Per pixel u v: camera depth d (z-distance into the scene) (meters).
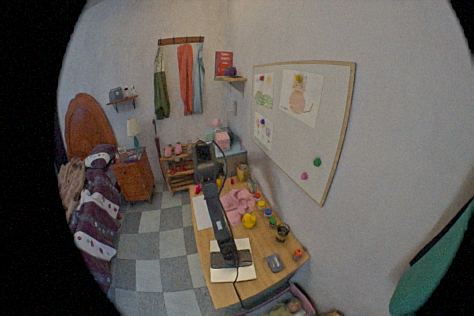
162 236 0.786
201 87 1.358
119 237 0.471
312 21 0.338
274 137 0.608
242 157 0.967
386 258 0.171
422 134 0.133
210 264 0.367
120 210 0.726
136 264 0.396
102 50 0.430
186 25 1.046
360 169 0.282
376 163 0.241
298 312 0.398
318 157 0.396
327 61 0.319
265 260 0.441
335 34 0.284
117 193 0.706
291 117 0.489
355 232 0.283
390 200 0.200
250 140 0.901
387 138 0.213
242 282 0.339
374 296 0.148
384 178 0.220
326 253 0.382
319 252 0.416
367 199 0.260
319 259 0.413
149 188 1.061
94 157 0.468
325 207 0.394
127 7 0.459
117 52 0.612
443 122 0.082
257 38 0.661
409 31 0.110
